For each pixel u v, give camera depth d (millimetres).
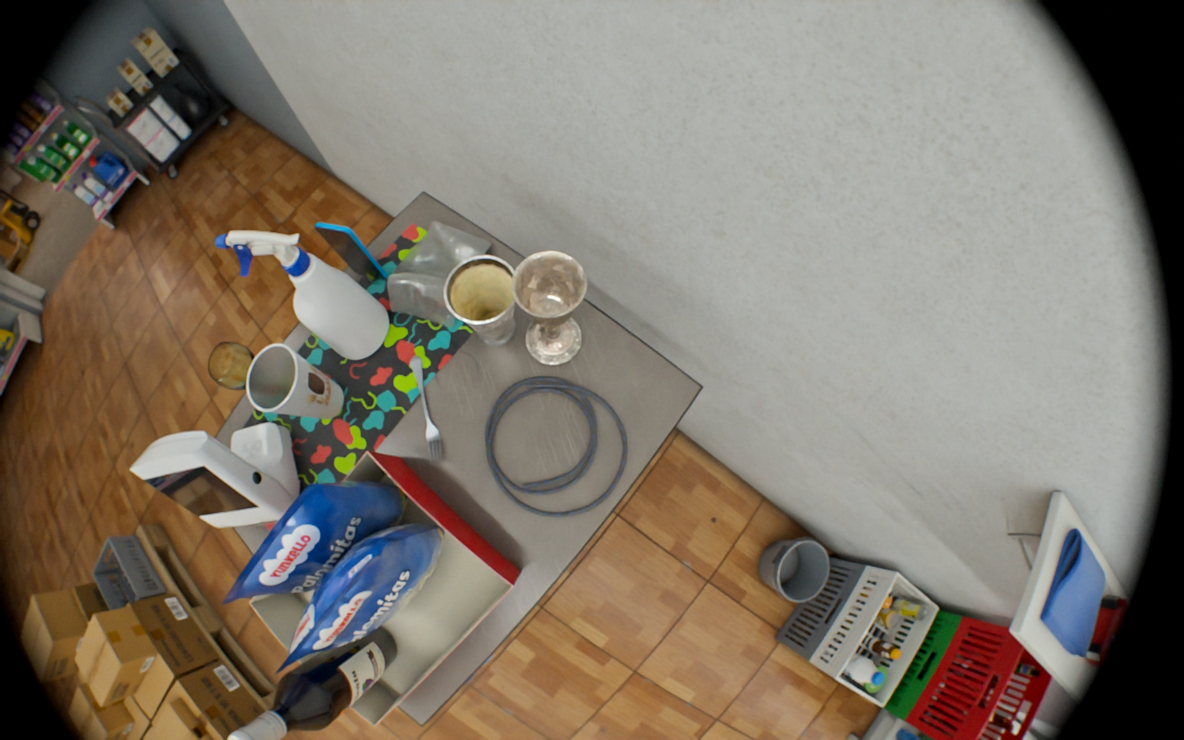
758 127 368
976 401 393
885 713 1118
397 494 491
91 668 665
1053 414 288
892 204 319
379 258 641
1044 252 207
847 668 899
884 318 443
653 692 1254
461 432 567
